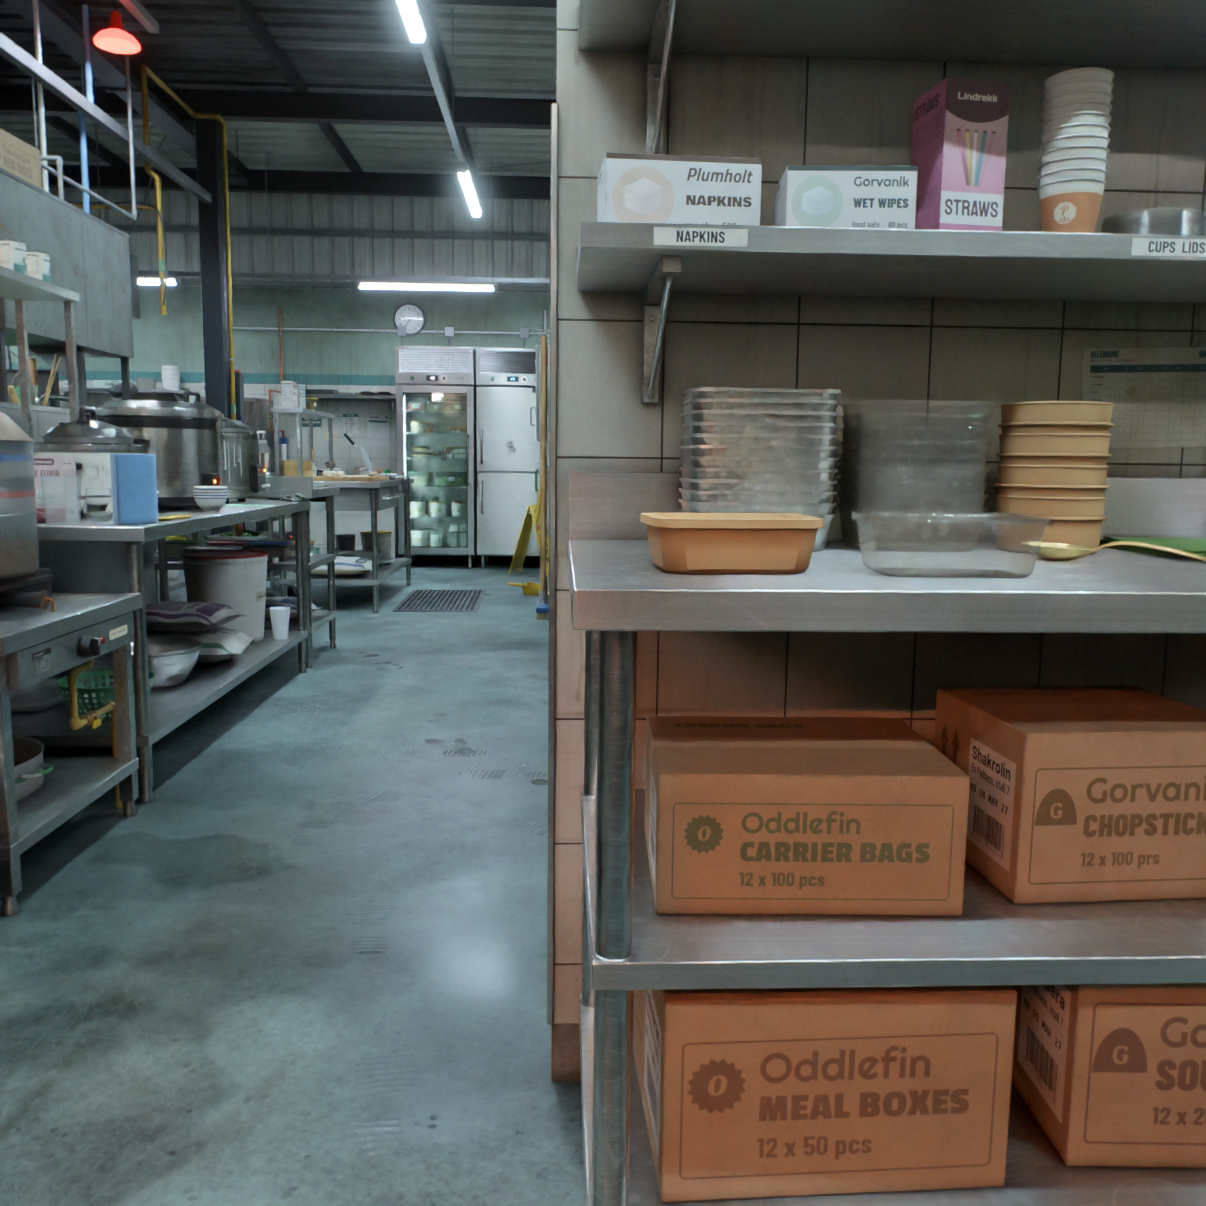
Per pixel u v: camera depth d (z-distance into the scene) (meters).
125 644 2.730
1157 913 1.149
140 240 9.714
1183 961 1.049
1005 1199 1.164
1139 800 1.164
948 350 1.536
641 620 0.939
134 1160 1.461
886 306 1.524
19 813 2.408
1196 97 1.505
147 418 3.617
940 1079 1.158
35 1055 1.713
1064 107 1.316
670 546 1.045
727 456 1.307
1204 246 1.223
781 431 1.305
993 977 1.041
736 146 1.485
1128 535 1.553
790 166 1.268
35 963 2.024
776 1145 1.153
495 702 4.254
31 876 2.441
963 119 1.331
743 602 0.941
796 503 1.313
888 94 1.485
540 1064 1.705
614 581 0.987
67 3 5.800
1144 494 1.546
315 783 3.165
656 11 1.316
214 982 1.959
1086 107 1.305
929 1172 1.172
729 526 1.035
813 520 1.048
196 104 7.018
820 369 1.531
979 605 0.952
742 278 1.377
